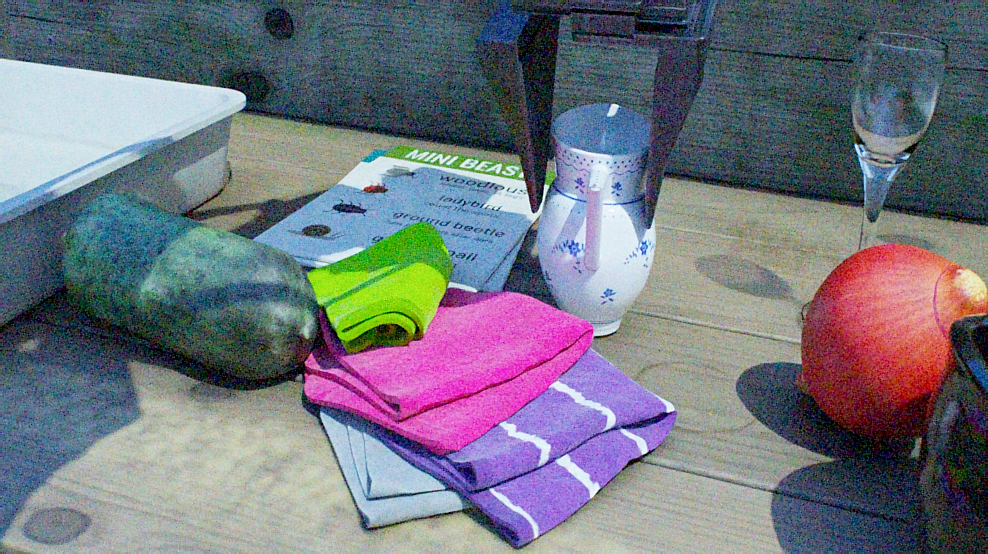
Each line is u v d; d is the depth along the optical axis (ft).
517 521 1.036
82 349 1.388
